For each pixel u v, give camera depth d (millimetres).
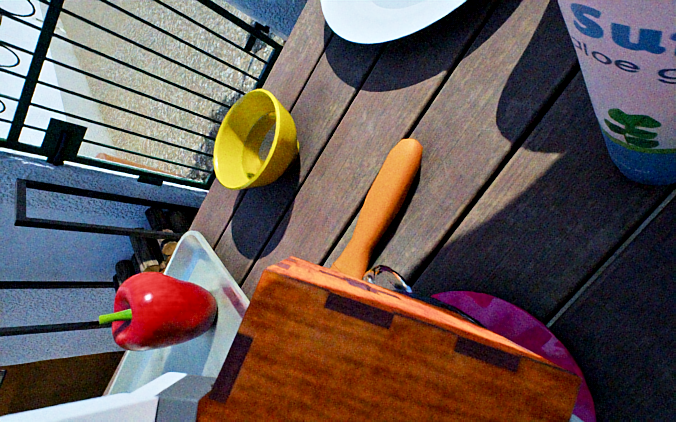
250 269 357
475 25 237
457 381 61
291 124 304
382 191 236
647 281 157
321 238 295
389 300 82
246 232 368
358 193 277
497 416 60
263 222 352
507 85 215
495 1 233
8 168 1259
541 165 194
